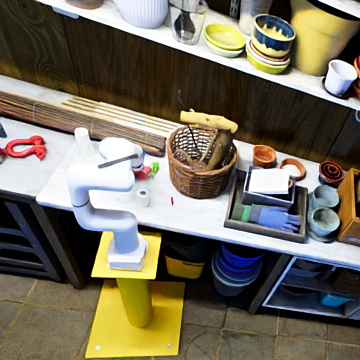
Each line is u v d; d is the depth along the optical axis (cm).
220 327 214.1
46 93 151.4
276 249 150.3
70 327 186.0
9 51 140.0
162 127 163.5
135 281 146.5
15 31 133.3
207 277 228.7
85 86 152.5
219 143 135.2
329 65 114.7
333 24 103.7
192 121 126.5
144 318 188.3
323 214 163.4
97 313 193.1
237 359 207.3
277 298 218.2
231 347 209.8
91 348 183.1
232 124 130.4
